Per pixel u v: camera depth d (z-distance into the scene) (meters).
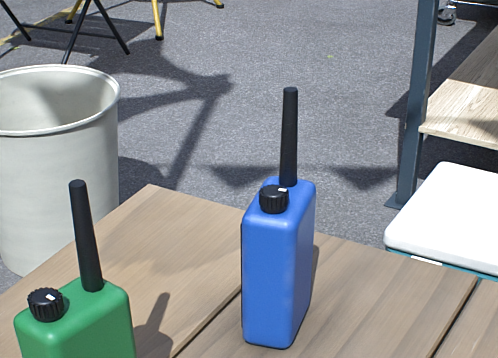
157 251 0.641
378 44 2.866
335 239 0.657
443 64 2.726
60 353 0.403
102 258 0.632
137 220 0.678
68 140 1.520
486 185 1.497
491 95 1.994
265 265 0.504
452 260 1.345
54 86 1.751
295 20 3.060
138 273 0.617
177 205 0.697
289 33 2.945
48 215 1.606
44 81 1.743
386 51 2.813
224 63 2.709
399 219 1.403
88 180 1.602
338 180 2.087
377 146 2.239
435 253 1.353
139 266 0.625
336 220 1.934
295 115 0.489
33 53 2.793
